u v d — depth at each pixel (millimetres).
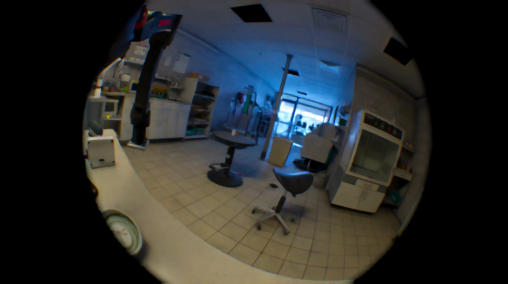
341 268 626
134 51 1555
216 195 1623
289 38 2370
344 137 2381
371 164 2127
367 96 2149
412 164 1470
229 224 1194
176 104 2666
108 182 159
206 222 1117
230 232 1086
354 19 1011
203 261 133
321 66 3158
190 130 3411
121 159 271
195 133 3697
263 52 3485
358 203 1684
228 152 2036
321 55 2615
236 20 2048
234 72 4884
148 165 1613
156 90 2333
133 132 372
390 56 1188
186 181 1680
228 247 893
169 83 2791
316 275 614
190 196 1417
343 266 646
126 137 1744
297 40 2351
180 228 183
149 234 130
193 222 1049
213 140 4048
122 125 1612
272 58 3772
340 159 2417
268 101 8519
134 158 1571
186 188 1534
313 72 3849
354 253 797
